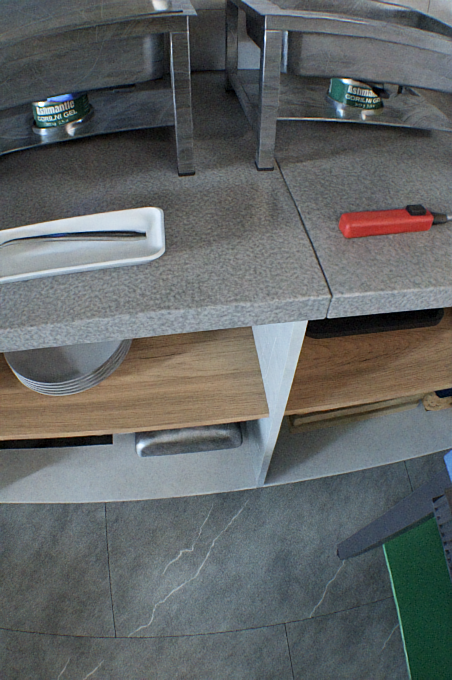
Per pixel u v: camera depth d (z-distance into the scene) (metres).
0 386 0.789
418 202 0.493
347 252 0.430
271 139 0.482
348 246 0.436
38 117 0.519
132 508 1.130
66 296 0.394
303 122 0.617
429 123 0.572
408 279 0.409
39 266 0.412
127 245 0.427
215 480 1.078
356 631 0.904
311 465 1.100
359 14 0.560
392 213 0.437
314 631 0.914
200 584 1.004
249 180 0.507
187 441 1.093
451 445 1.115
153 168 0.527
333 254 0.428
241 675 0.842
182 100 0.426
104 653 0.867
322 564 1.031
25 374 0.734
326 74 0.437
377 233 0.440
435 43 0.368
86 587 0.982
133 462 1.104
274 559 1.045
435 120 0.584
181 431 1.093
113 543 1.066
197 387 0.795
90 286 0.402
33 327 0.374
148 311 0.383
